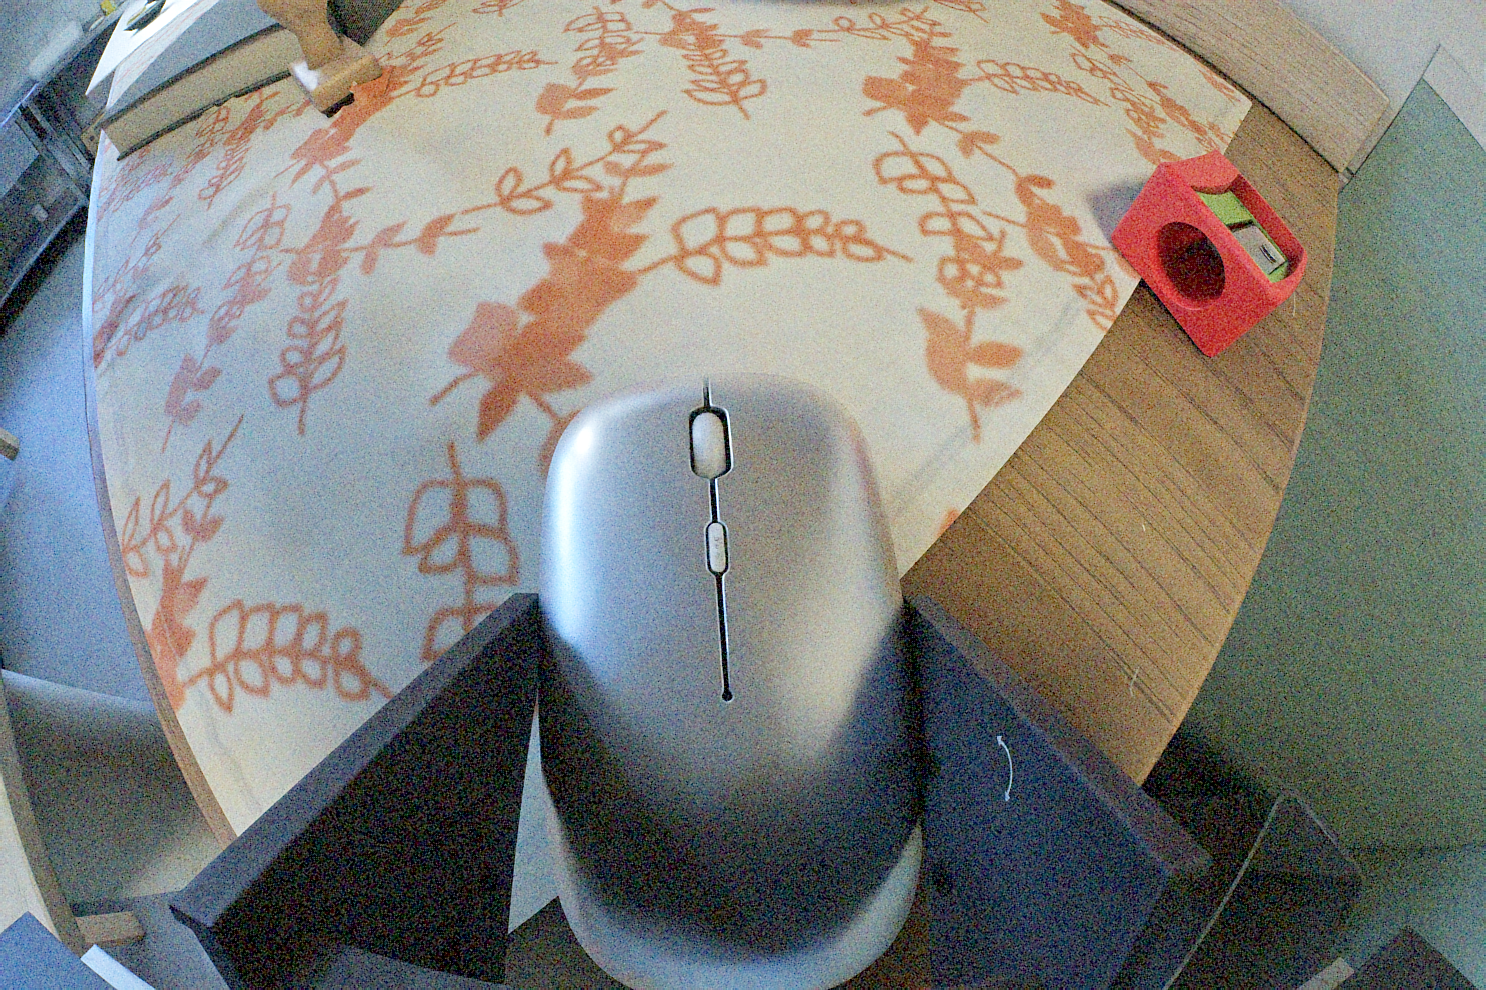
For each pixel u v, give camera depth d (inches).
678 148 6.18
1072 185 6.03
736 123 6.34
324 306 5.58
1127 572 4.38
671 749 3.05
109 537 4.71
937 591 4.40
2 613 38.98
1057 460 4.75
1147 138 6.60
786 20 7.46
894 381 5.01
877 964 3.40
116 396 5.40
